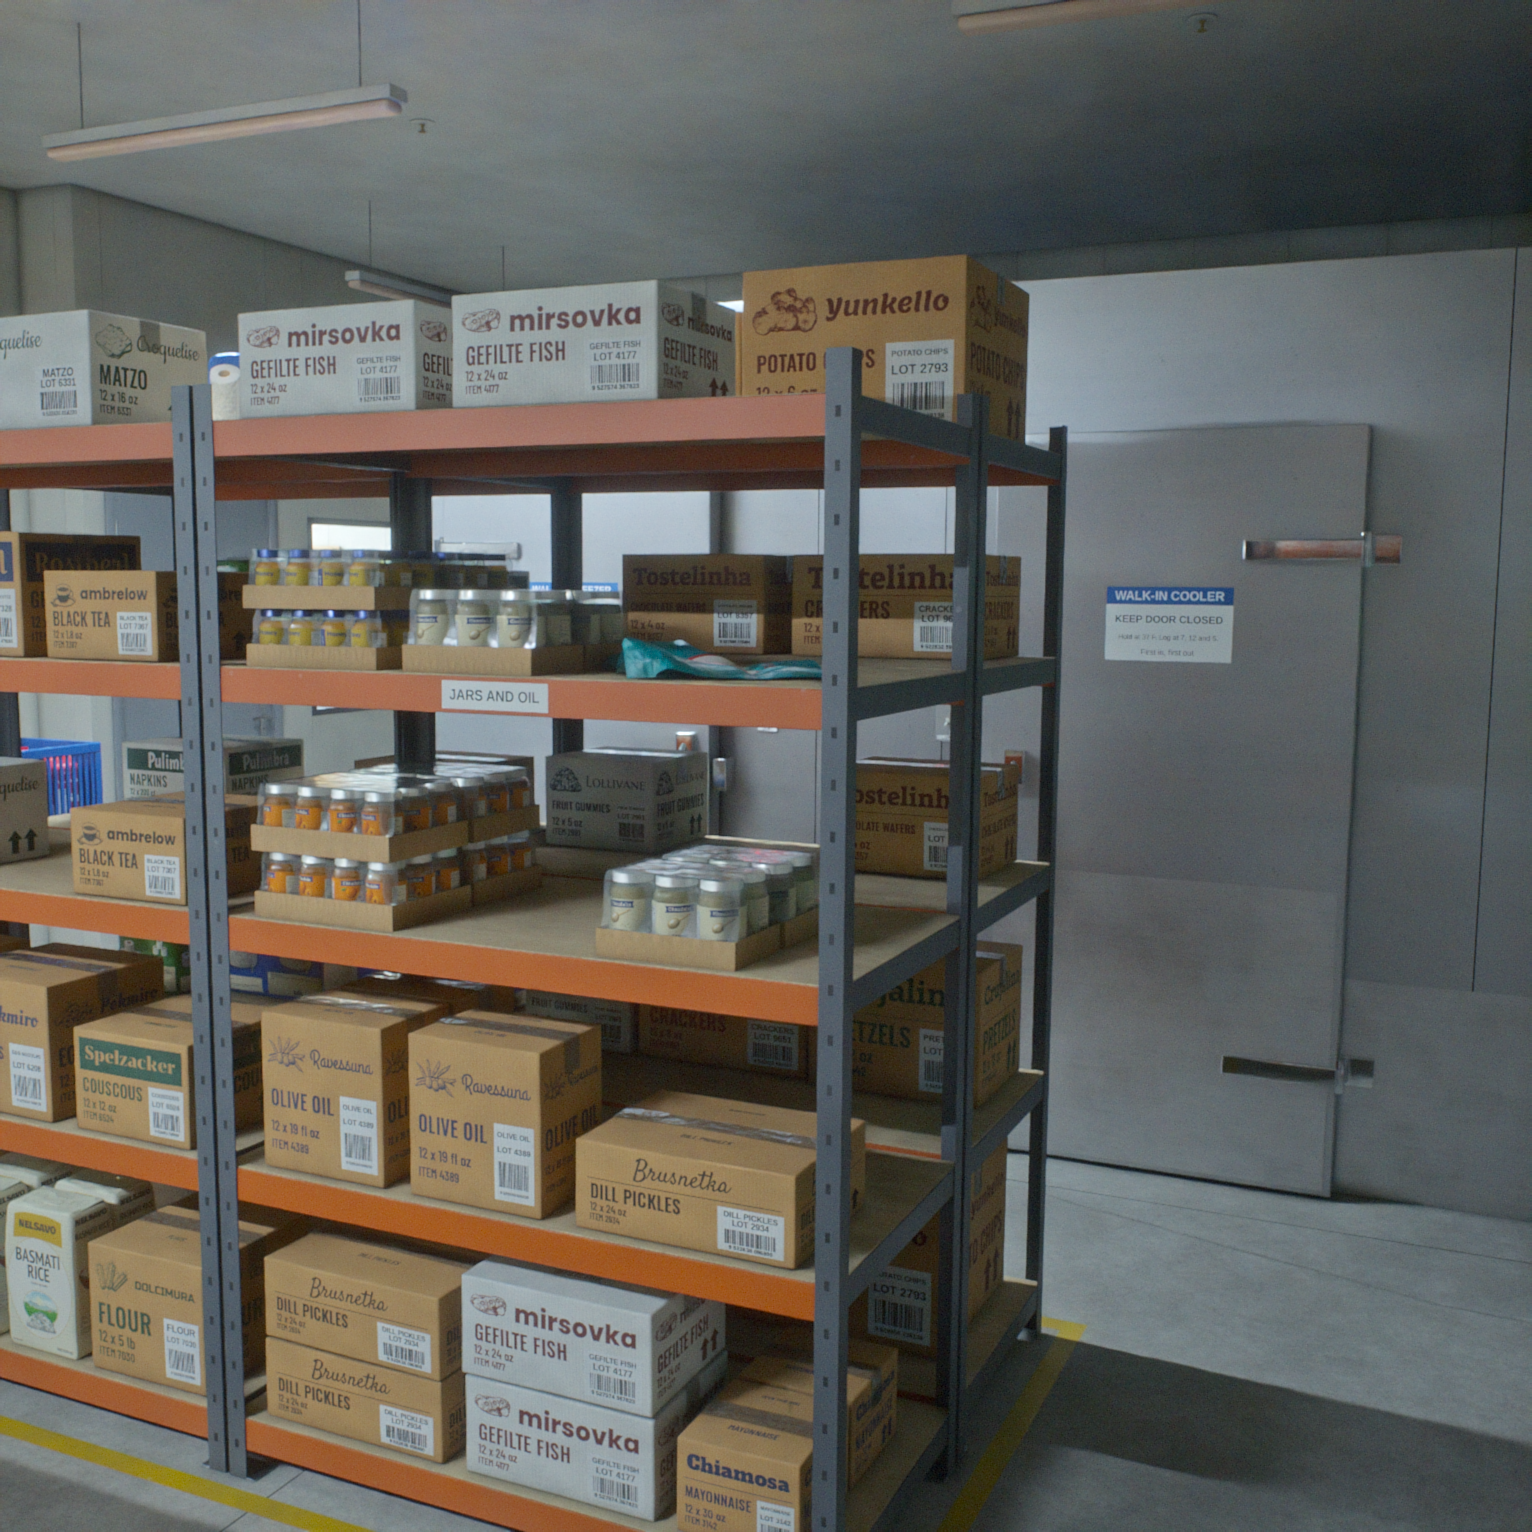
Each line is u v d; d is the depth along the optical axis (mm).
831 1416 2460
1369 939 4355
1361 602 4223
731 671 2534
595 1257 2613
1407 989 4326
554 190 6451
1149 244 7302
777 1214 2492
